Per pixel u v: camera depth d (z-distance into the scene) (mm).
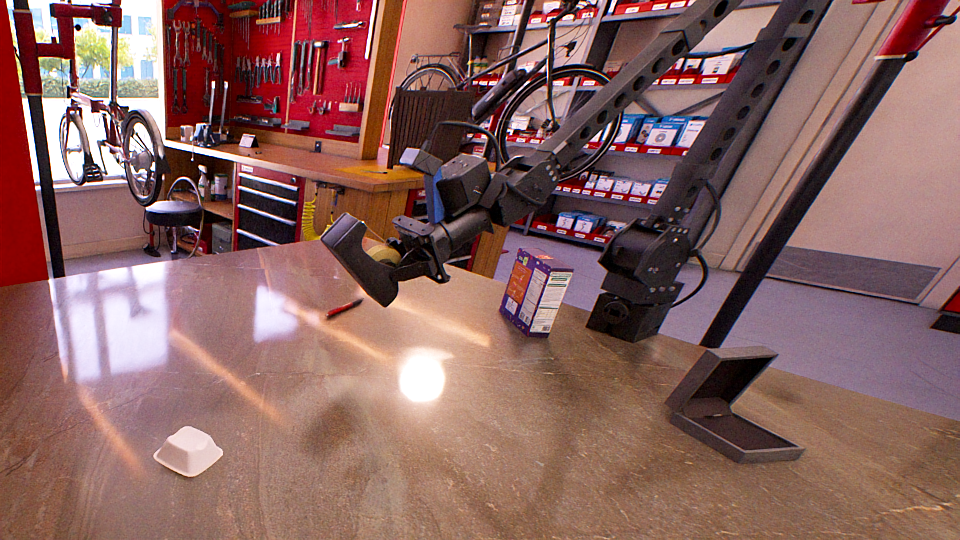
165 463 631
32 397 756
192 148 3756
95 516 554
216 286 1167
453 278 1243
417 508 571
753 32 3914
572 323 1020
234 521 551
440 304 1096
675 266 883
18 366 836
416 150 742
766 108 3902
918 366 2863
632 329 938
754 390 803
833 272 3871
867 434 707
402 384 804
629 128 4344
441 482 609
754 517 568
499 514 565
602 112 780
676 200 851
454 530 544
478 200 770
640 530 548
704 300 3712
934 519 574
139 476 611
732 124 799
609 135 3422
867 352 3005
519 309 991
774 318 3431
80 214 4243
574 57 4820
